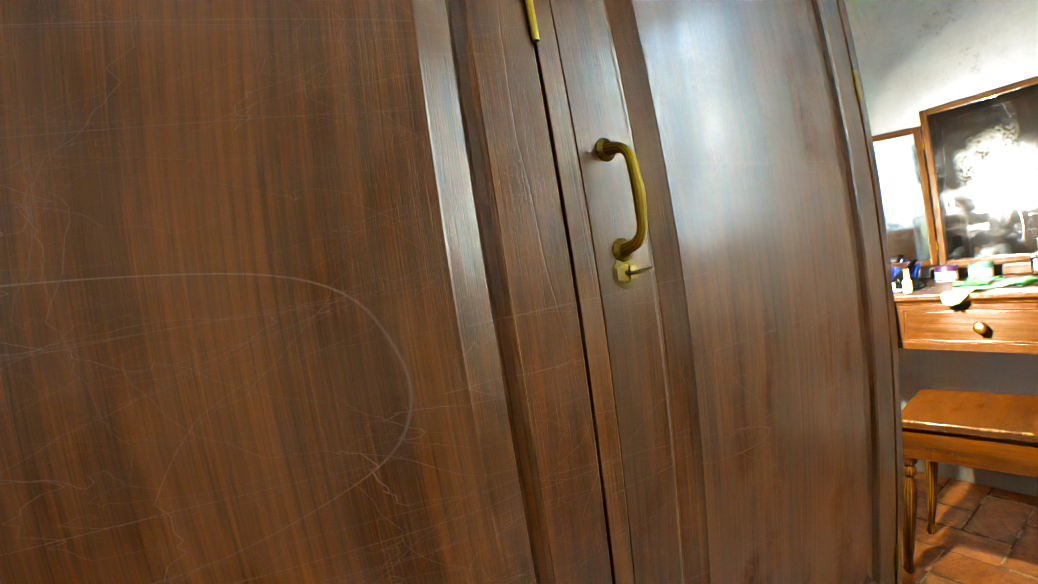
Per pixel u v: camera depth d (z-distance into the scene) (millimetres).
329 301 315
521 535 381
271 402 296
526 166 384
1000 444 924
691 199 470
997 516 1242
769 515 526
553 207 394
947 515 1315
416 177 344
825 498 586
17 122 230
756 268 516
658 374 442
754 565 514
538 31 391
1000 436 915
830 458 591
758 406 514
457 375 355
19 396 230
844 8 657
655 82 455
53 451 237
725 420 487
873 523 670
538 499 383
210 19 279
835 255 603
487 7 371
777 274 536
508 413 381
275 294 299
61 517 237
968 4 1241
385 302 333
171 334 269
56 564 234
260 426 292
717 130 495
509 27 380
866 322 652
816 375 573
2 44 226
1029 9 1115
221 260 284
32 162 234
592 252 409
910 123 1471
